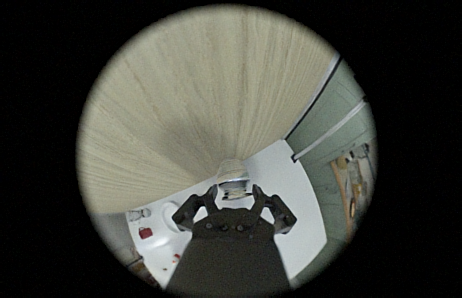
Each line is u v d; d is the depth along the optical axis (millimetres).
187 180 293
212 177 428
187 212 71
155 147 94
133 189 123
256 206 73
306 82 87
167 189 271
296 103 173
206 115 105
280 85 93
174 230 270
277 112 180
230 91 85
